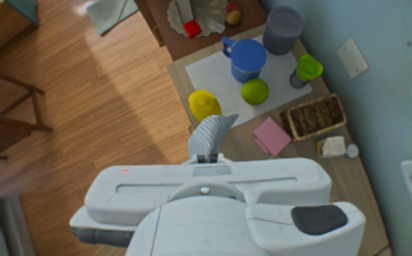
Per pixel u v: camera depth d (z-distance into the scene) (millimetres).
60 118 1483
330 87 649
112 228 148
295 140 546
